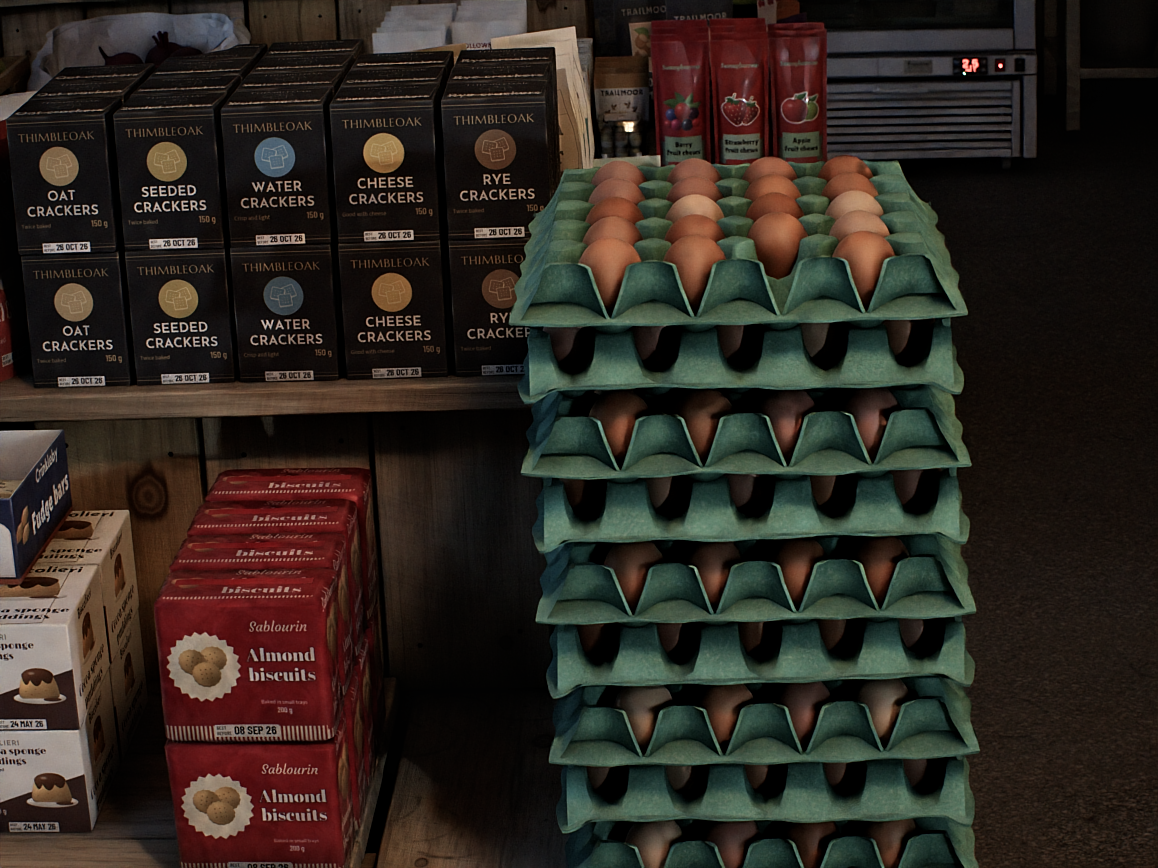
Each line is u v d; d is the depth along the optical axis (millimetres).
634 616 1815
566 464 1788
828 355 1787
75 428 2232
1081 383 5045
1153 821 3339
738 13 4596
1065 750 3549
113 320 2176
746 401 1809
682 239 1754
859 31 6545
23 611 1996
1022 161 6795
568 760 1851
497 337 2170
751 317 1738
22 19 4316
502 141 2116
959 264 5876
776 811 1860
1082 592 4069
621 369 1763
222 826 1934
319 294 2162
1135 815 3358
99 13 4309
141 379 2192
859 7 6832
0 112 2501
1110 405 4915
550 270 1744
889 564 1807
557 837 2036
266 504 2062
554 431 1783
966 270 5828
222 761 1915
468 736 2215
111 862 1980
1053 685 3750
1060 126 7176
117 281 2165
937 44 6544
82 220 2148
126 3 4302
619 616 1815
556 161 2270
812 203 1875
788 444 1779
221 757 1913
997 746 3572
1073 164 6749
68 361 2190
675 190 1909
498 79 2176
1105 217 6229
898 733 1842
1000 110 6599
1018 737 3595
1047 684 3754
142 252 2156
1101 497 4458
